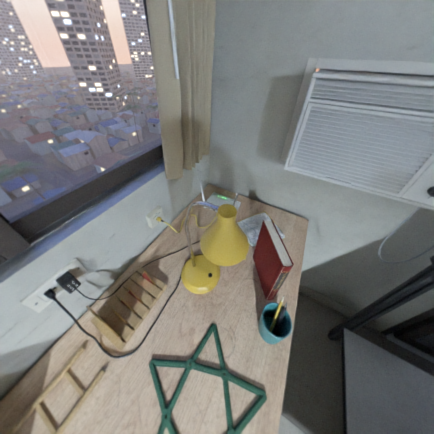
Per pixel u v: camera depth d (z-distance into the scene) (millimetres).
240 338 514
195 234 801
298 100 658
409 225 706
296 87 647
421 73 484
